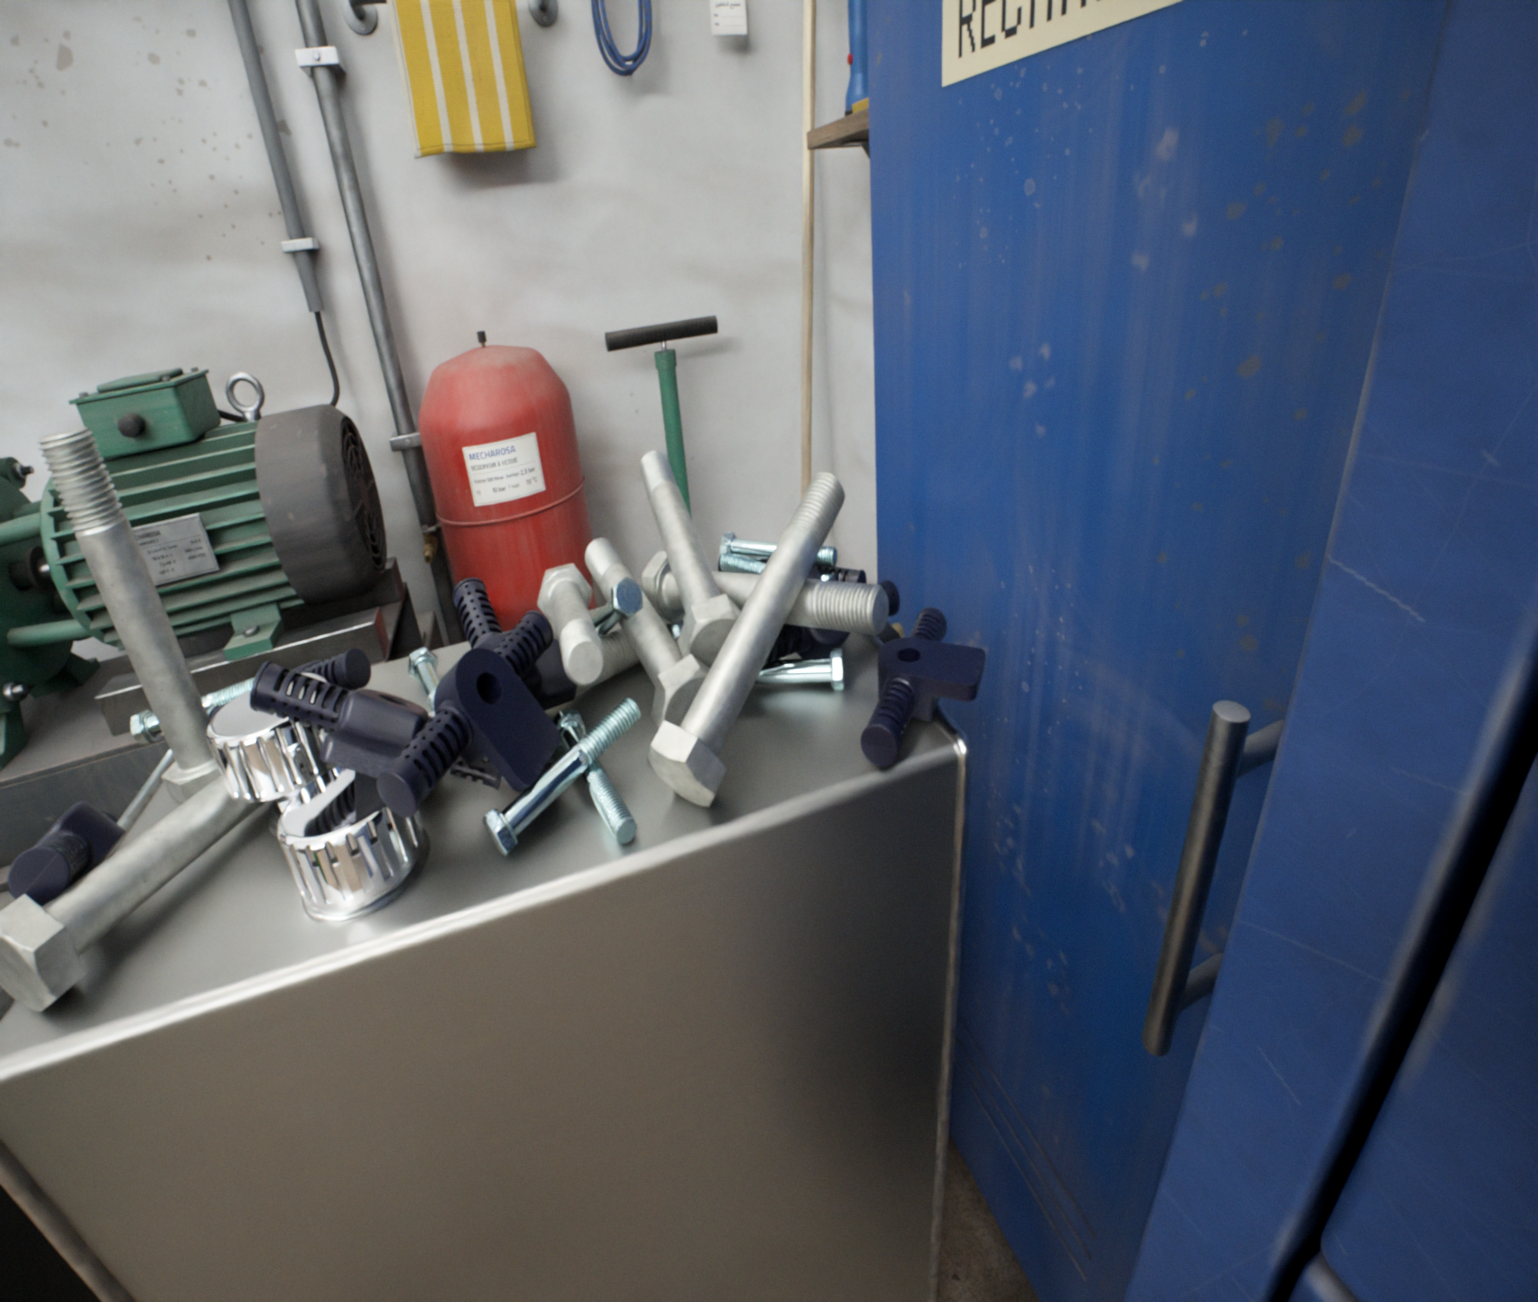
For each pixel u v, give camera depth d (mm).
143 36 948
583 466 1409
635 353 1376
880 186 429
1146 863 323
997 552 391
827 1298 394
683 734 247
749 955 275
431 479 1138
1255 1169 104
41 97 926
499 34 1043
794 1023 298
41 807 772
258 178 1055
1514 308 59
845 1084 326
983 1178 557
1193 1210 119
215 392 1124
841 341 1456
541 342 1302
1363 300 194
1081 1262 437
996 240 340
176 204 1025
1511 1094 70
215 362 1111
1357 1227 89
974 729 449
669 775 255
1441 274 63
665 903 251
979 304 363
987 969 489
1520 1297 72
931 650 300
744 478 1554
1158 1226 129
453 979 232
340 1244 255
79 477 241
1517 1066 69
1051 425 330
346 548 858
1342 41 186
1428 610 70
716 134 1298
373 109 1084
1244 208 222
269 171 1058
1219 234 232
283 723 248
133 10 935
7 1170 197
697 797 256
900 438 468
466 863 247
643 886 246
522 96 1081
